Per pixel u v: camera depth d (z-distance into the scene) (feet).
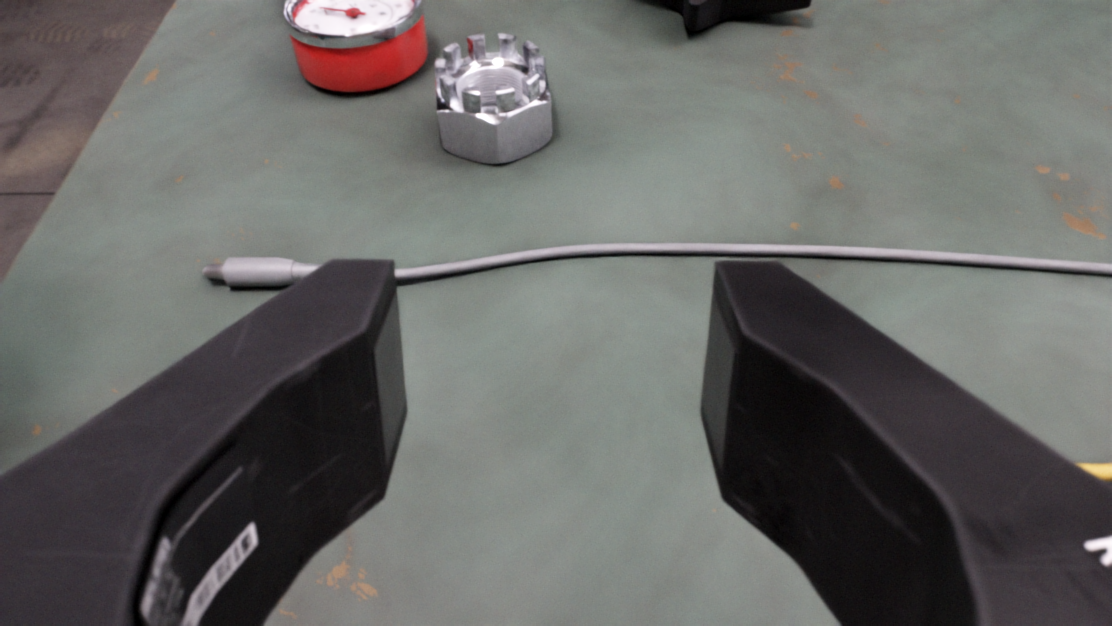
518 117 1.113
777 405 0.322
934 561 0.246
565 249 1.027
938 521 0.244
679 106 1.234
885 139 1.174
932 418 0.277
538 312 0.978
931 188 1.105
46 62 6.592
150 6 7.123
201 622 0.267
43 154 5.813
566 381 0.912
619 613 0.744
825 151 1.159
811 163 1.143
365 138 1.201
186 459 0.257
